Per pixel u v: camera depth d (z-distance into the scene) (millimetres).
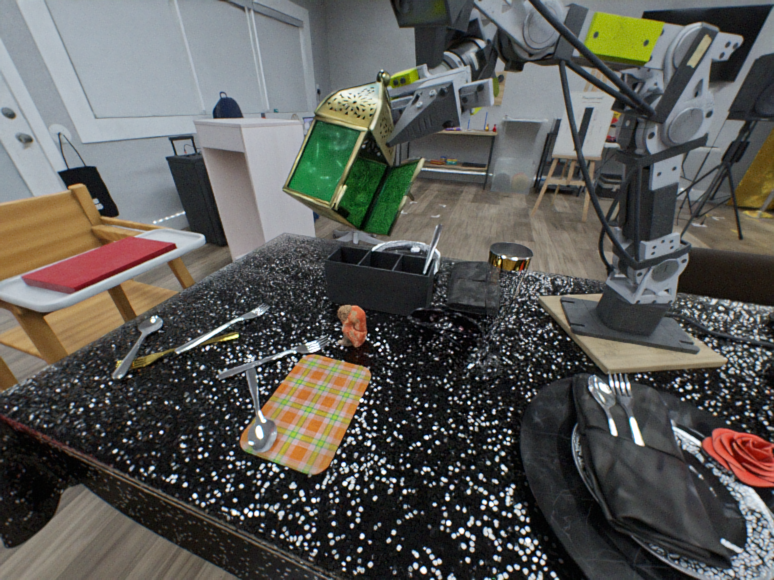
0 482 493
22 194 2038
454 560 305
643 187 457
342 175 256
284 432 418
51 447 437
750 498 341
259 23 3631
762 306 709
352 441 411
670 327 596
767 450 359
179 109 2922
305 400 463
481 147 4968
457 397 476
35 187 2067
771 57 2394
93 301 997
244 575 450
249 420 436
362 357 548
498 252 451
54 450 441
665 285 526
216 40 3166
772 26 3436
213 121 1597
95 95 2310
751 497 342
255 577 431
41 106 2031
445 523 332
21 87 1921
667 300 543
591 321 608
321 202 259
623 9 3731
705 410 463
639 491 322
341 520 333
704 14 3496
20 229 852
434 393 482
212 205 2543
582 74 359
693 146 412
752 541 310
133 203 2665
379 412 451
